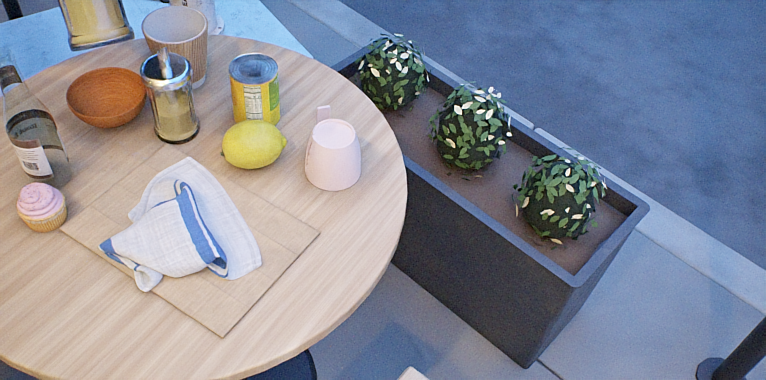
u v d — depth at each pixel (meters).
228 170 1.088
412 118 1.736
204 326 0.910
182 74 1.028
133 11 1.609
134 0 1.636
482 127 1.523
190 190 0.999
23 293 0.920
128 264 0.946
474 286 1.669
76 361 0.866
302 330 0.920
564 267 1.480
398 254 1.846
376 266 0.995
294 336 0.913
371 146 1.148
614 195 1.579
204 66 1.185
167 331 0.902
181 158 1.089
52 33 1.535
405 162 1.574
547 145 1.648
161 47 1.109
